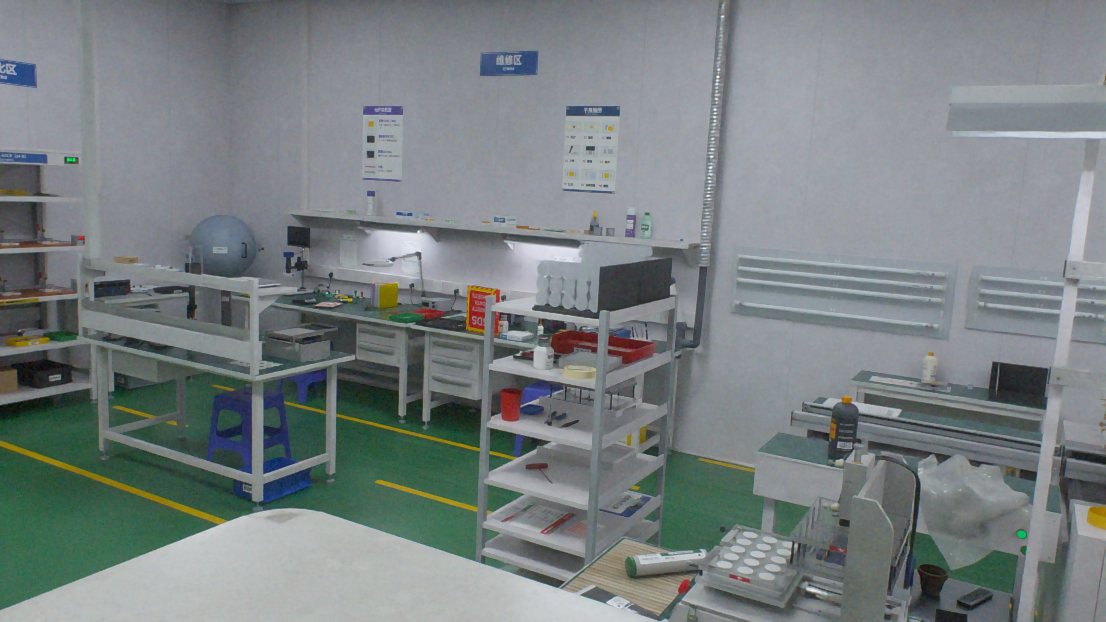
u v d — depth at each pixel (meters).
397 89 6.612
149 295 6.482
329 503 4.502
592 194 5.850
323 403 6.440
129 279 6.456
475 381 5.665
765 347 5.348
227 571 0.645
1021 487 2.687
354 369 6.987
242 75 7.464
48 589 3.463
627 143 5.678
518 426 2.789
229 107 7.574
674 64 5.455
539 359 2.749
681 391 5.669
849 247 5.028
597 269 2.612
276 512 0.760
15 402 6.059
